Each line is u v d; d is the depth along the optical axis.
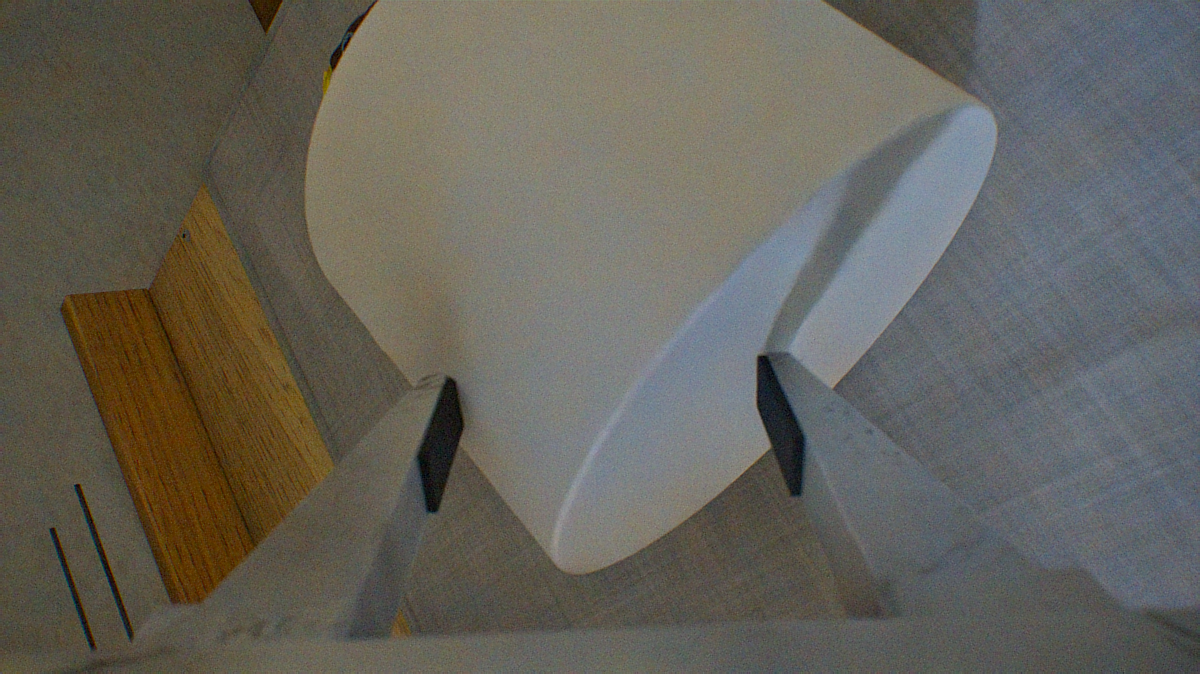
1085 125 0.195
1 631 0.410
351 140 0.165
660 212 0.128
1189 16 0.180
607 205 0.132
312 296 0.416
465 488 0.358
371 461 0.131
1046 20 0.197
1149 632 0.072
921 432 0.229
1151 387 0.193
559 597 0.329
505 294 0.142
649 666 0.072
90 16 0.668
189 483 0.490
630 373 0.127
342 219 0.174
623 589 0.307
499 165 0.143
